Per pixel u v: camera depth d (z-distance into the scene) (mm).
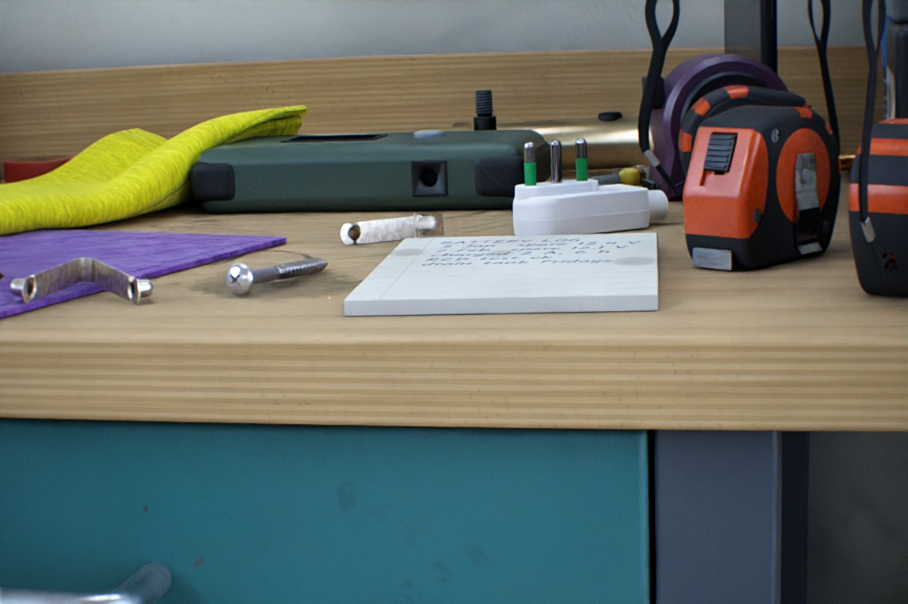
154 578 599
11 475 618
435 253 690
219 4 1134
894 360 525
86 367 585
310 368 567
